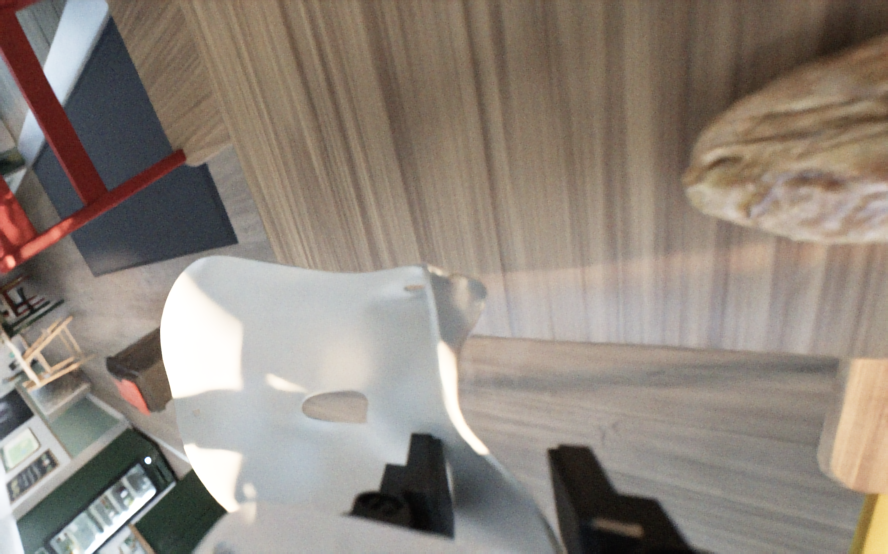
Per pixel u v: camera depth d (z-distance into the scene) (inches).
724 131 3.71
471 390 34.66
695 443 24.59
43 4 51.35
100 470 160.38
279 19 6.60
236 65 7.71
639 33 3.98
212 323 7.82
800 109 3.33
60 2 48.44
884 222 3.33
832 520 21.82
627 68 4.15
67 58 53.82
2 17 20.52
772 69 3.54
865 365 9.59
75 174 23.11
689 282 4.67
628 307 5.22
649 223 4.65
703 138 3.84
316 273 6.00
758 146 3.57
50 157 77.76
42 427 221.36
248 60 7.45
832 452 10.80
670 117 4.12
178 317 8.03
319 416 55.65
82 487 156.69
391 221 7.06
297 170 7.98
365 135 6.58
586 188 4.90
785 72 3.51
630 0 3.91
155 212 58.65
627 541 2.67
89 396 223.31
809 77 3.26
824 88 3.21
